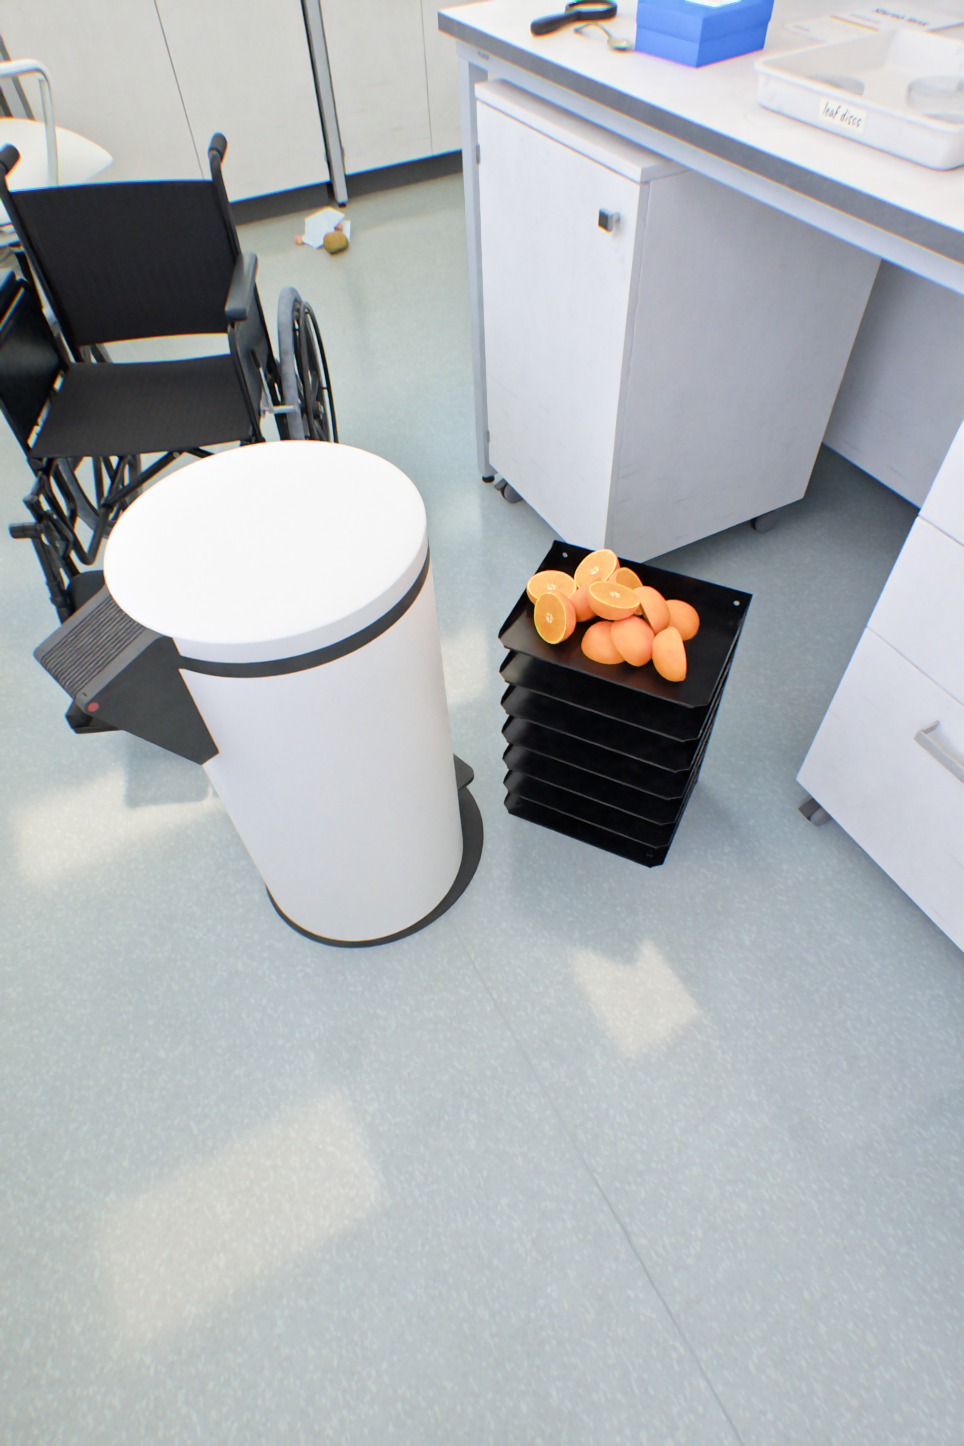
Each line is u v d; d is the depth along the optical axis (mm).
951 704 1003
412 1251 1035
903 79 1017
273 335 2601
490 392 1796
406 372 2424
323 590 779
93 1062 1196
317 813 986
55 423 1481
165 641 770
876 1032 1187
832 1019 1200
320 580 786
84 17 2547
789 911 1310
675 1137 1108
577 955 1276
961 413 1581
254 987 1260
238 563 803
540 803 1370
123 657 762
